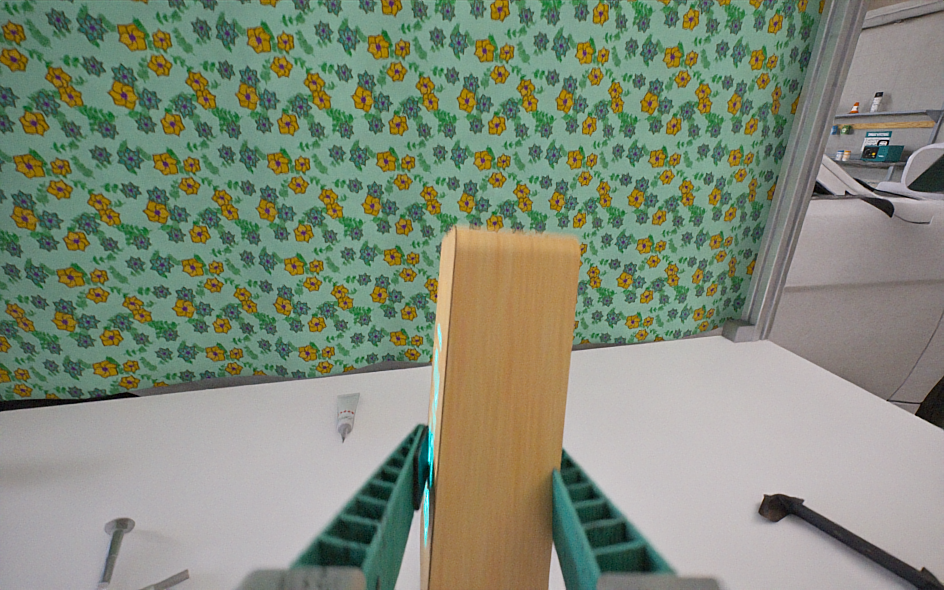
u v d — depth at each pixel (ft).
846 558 1.301
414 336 2.392
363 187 2.065
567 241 0.445
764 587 1.217
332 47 1.798
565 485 0.442
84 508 1.484
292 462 1.693
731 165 2.380
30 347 2.010
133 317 2.052
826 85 2.143
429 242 2.195
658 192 2.352
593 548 0.345
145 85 1.749
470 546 0.446
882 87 14.839
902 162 13.846
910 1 13.897
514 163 2.139
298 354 2.243
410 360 2.453
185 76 1.766
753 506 1.486
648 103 2.180
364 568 0.295
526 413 0.443
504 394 0.439
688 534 1.381
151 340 2.116
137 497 1.529
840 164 16.383
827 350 3.696
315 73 1.806
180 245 2.009
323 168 1.946
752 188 2.504
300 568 0.277
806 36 2.245
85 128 1.735
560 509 0.408
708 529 1.399
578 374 2.323
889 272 3.497
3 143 1.685
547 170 2.165
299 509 1.478
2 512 1.468
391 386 2.214
